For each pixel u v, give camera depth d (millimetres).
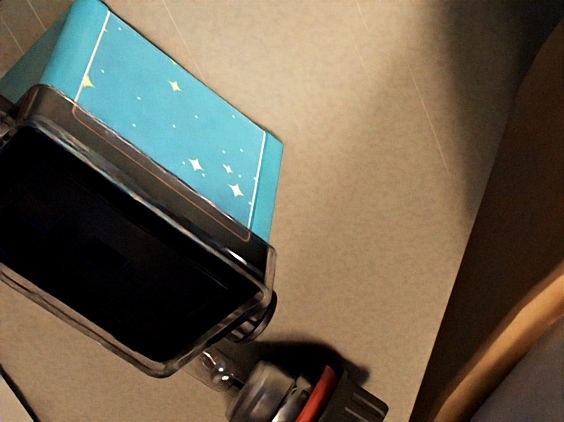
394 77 231
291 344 281
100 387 297
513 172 66
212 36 229
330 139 242
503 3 219
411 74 230
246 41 229
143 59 223
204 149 221
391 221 254
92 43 214
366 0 221
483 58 226
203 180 215
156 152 210
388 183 248
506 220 58
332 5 222
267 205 224
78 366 293
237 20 226
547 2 218
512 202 60
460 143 240
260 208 222
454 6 220
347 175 247
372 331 276
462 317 53
